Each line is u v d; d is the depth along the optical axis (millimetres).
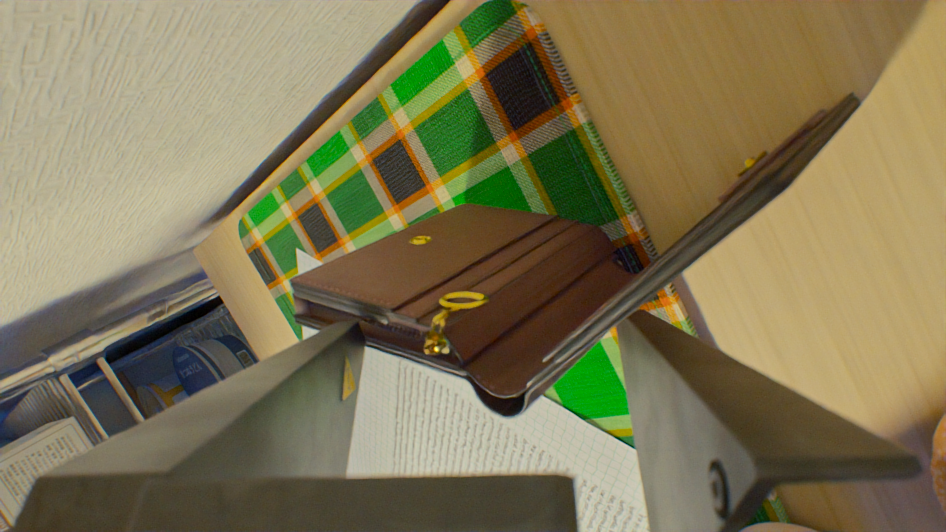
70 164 217
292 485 71
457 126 243
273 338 431
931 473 178
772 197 97
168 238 428
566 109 211
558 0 200
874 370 190
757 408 88
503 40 214
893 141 161
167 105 213
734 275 204
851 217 175
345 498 69
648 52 190
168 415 101
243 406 102
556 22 203
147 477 78
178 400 968
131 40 161
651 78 193
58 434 467
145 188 290
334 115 291
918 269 171
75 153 210
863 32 155
